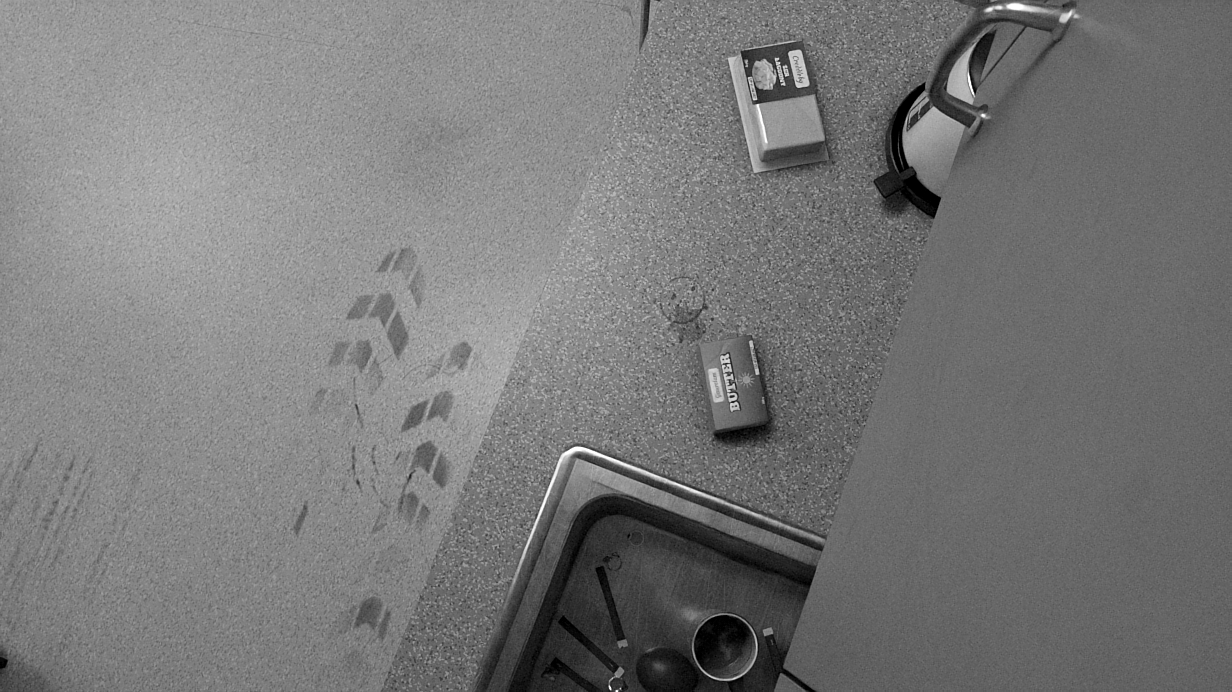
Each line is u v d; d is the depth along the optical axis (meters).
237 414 2.117
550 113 2.238
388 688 1.145
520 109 2.240
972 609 0.353
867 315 1.224
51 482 2.091
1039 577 0.308
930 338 0.566
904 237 1.242
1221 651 0.207
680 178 1.256
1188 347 0.269
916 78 1.280
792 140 1.222
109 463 2.098
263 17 2.281
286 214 2.196
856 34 1.291
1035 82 0.541
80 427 2.112
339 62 2.261
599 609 1.326
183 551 2.065
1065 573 0.292
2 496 2.085
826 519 1.180
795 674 0.586
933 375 0.529
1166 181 0.323
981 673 0.324
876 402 0.647
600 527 1.346
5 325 2.151
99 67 2.259
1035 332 0.395
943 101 0.636
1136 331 0.305
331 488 2.089
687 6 1.298
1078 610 0.275
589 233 1.243
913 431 0.527
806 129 1.225
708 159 1.260
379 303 2.160
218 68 2.258
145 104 2.243
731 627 1.315
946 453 0.454
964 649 0.346
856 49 1.287
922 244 1.240
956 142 1.116
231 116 2.237
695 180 1.255
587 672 1.312
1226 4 0.325
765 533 1.175
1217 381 0.248
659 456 1.193
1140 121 0.365
